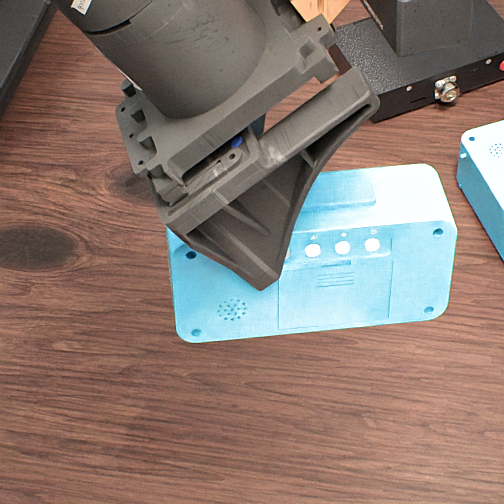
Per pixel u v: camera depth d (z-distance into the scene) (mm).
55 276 860
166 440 761
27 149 950
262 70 473
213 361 797
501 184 814
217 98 474
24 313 841
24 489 748
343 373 780
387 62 926
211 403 775
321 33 473
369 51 937
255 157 474
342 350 792
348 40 948
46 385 799
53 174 929
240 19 469
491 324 793
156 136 490
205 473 742
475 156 834
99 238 880
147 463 751
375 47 939
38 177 928
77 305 841
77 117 969
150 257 863
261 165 475
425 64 920
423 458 733
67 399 789
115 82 992
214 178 482
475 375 768
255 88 469
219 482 737
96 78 998
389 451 739
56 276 860
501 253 822
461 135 910
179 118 487
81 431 772
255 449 750
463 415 750
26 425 779
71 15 447
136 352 808
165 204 491
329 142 485
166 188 479
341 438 748
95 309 837
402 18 431
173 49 454
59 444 767
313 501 722
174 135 483
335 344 795
